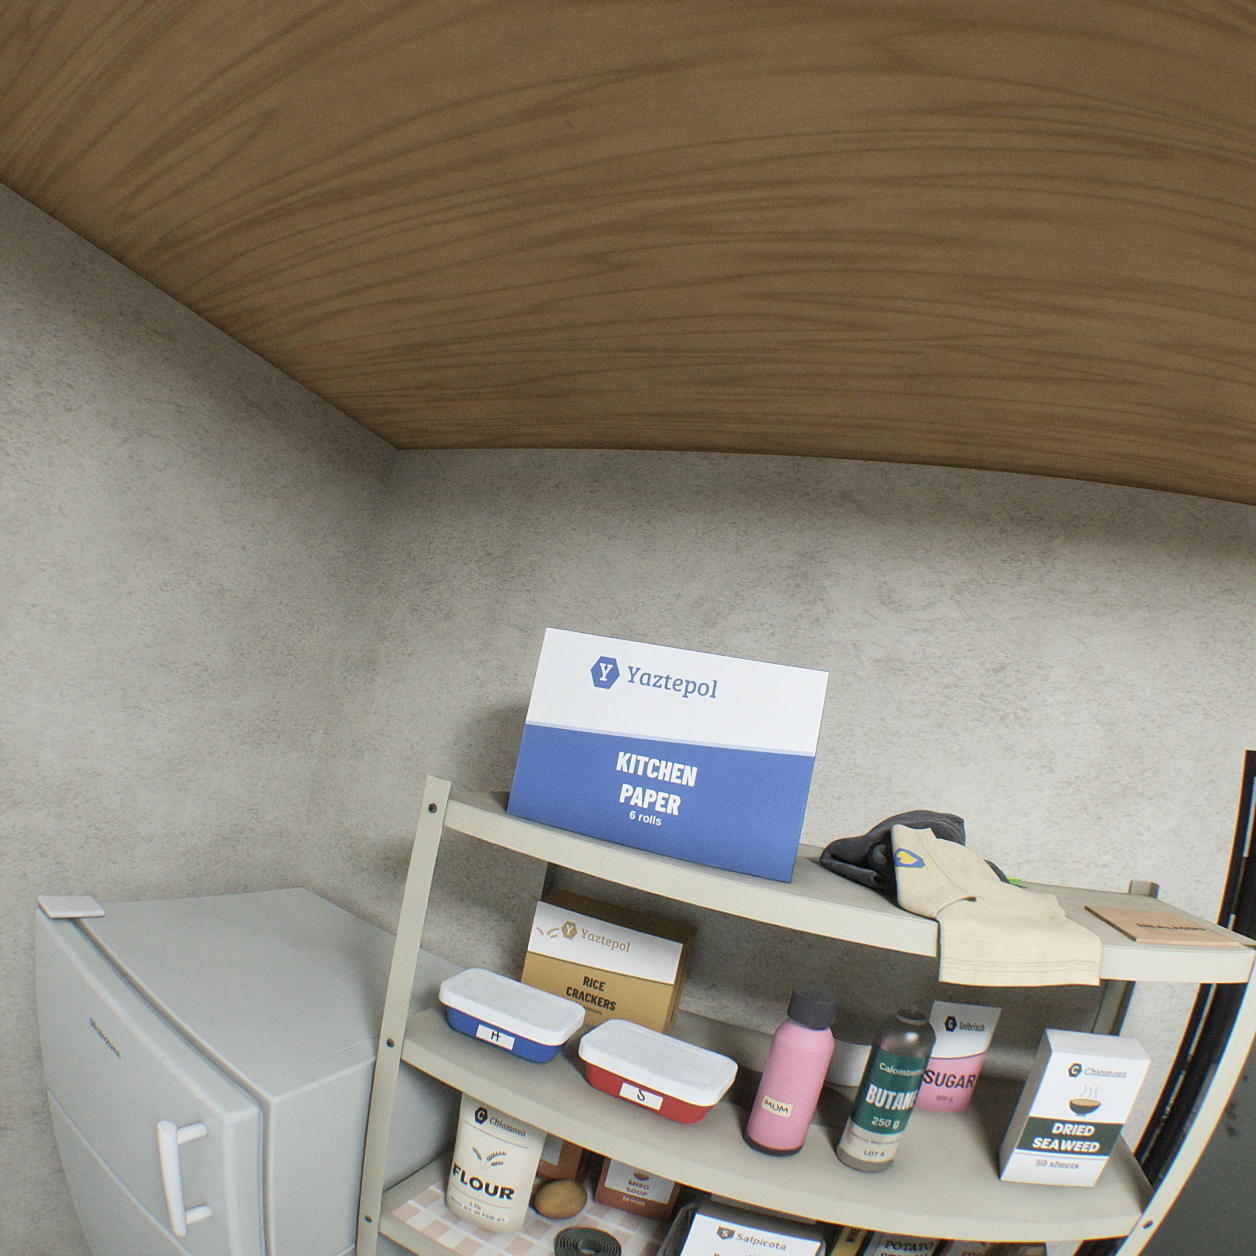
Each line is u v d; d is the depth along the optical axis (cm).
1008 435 84.1
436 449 140.5
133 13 33.0
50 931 65.1
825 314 70.3
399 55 43.2
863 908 53.5
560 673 73.2
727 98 44.3
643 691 70.0
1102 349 59.9
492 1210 63.8
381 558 138.6
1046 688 85.1
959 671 90.7
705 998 91.9
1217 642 75.3
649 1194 73.0
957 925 49.4
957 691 90.2
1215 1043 55.3
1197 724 74.2
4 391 65.0
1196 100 26.6
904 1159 52.2
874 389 83.0
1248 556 75.3
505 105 48.6
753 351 81.4
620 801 67.8
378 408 123.2
